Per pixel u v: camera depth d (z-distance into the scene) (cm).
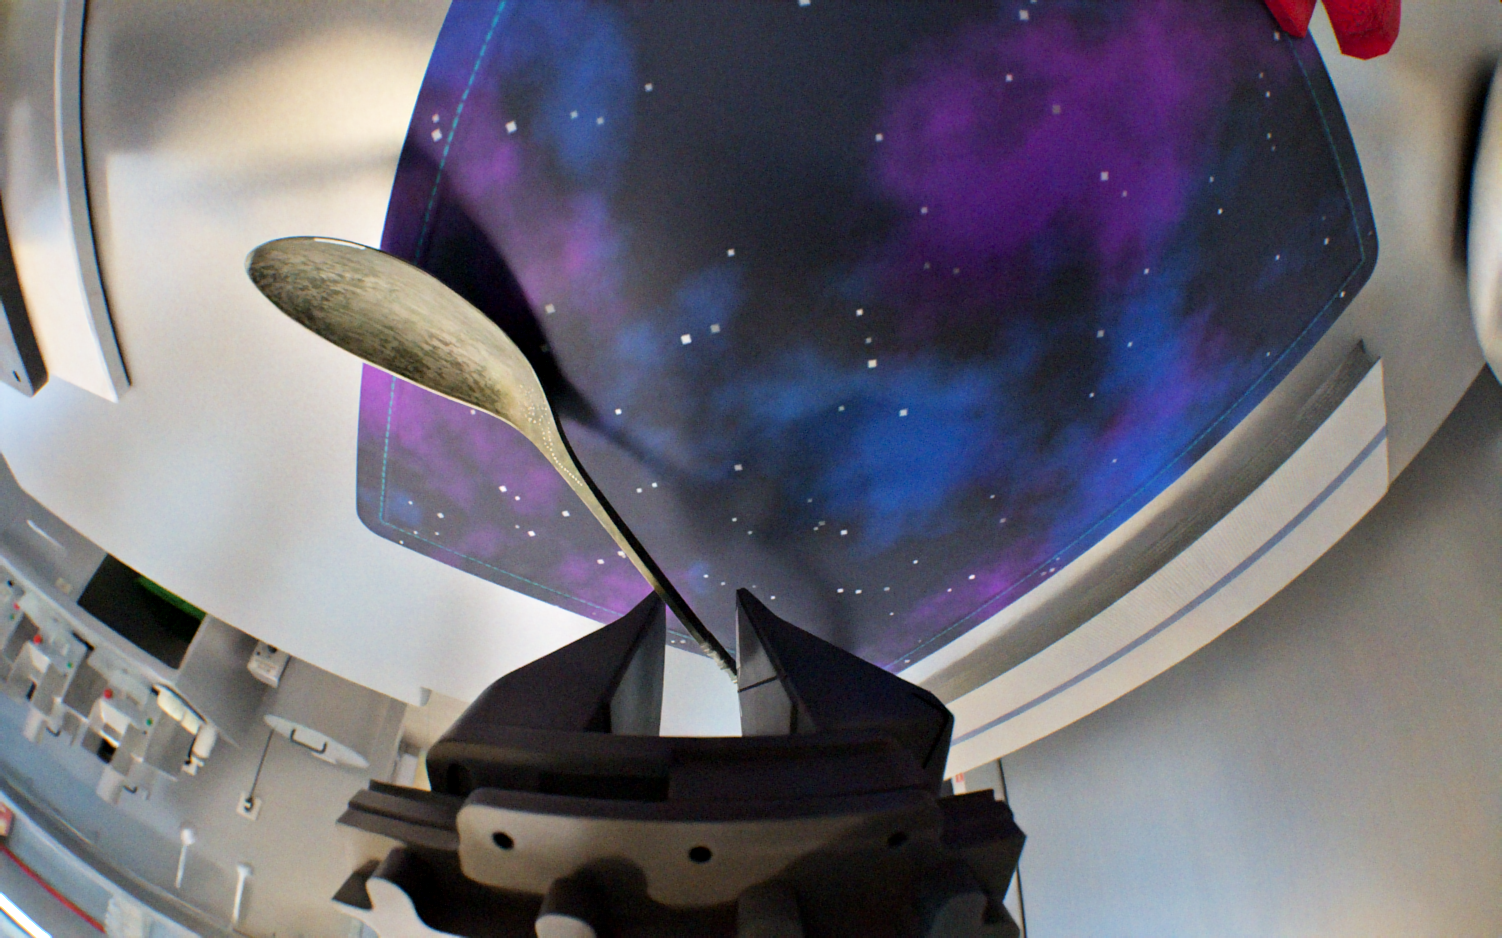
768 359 10.4
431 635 20.3
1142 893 20.4
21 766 61.0
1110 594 15.3
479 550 15.4
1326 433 8.6
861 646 18.4
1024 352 9.7
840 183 7.7
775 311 9.6
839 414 11.2
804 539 14.3
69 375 8.9
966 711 21.3
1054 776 31.5
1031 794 32.6
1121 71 5.1
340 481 13.8
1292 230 5.9
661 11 5.7
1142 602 15.0
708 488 13.0
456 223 8.3
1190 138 5.5
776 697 8.0
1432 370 6.1
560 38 6.0
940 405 10.9
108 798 71.4
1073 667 18.4
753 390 10.9
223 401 11.4
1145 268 7.7
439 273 9.0
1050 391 10.3
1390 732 9.5
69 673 78.2
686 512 13.7
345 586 18.2
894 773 5.2
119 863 72.7
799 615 17.0
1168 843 20.7
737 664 12.6
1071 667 18.4
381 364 9.2
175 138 5.8
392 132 7.0
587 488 11.2
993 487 12.5
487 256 8.8
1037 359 9.7
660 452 12.3
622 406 11.4
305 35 5.2
